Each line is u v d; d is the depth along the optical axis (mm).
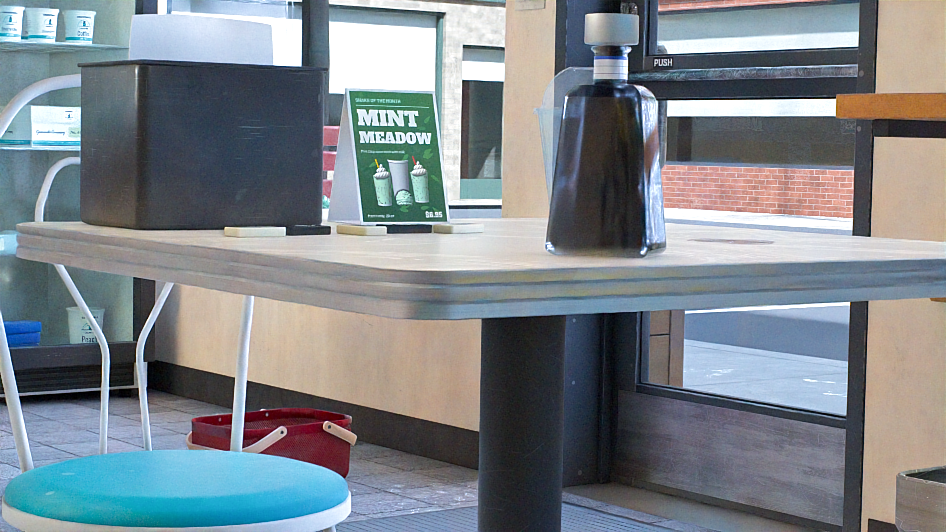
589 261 1324
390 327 5080
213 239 1518
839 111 3188
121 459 2162
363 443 5167
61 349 5767
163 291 2276
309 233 1612
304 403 5432
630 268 1283
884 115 3110
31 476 2060
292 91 1714
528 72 4577
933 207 3594
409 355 5011
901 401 3667
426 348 4948
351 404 5233
